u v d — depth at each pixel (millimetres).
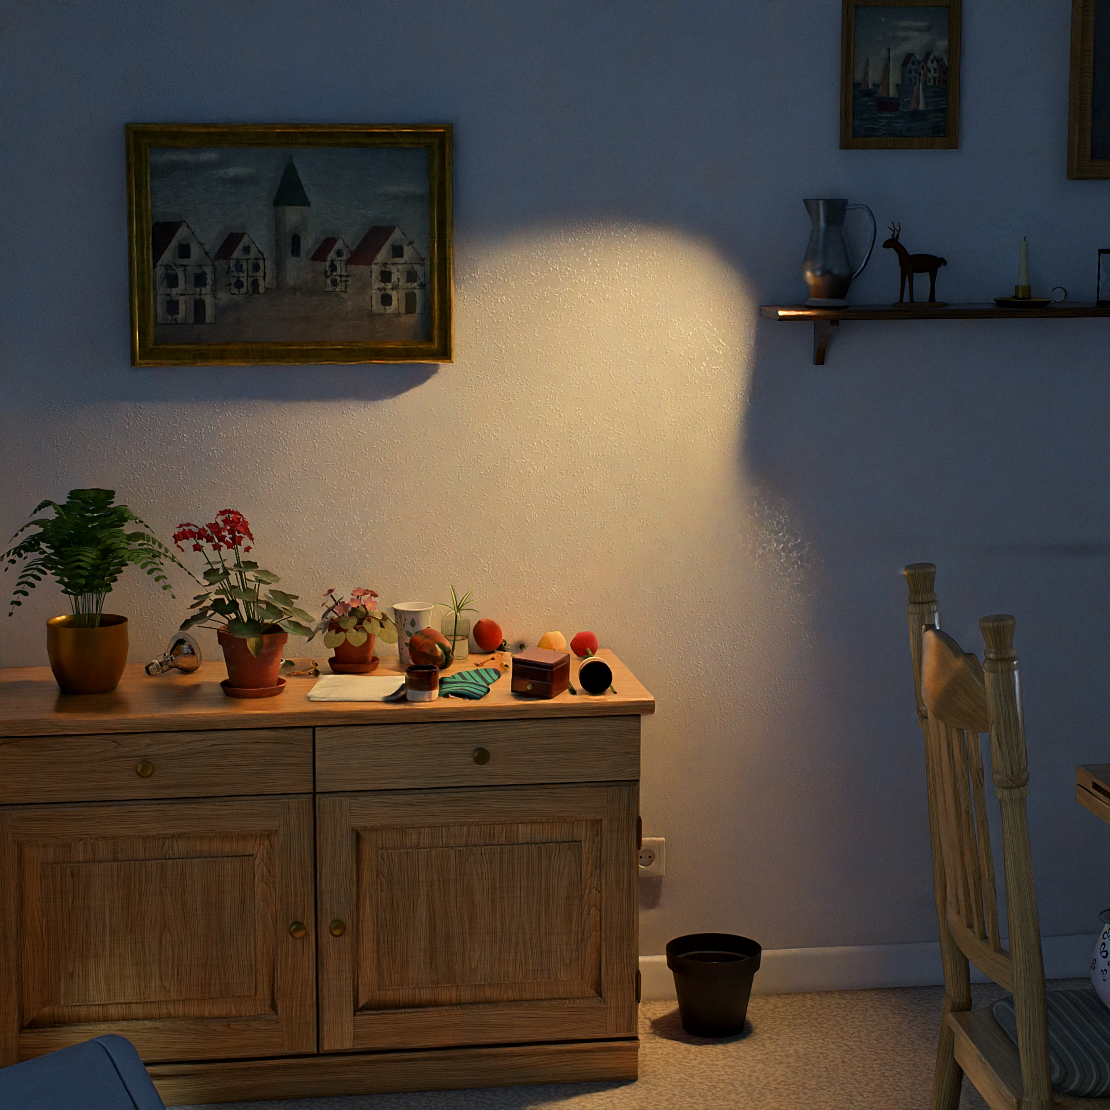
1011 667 3405
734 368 5170
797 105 5108
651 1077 4896
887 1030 5153
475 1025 4798
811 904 5371
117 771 4618
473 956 4778
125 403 4990
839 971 5389
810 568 5259
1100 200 5236
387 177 4972
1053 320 5260
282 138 4923
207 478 5037
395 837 4726
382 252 4993
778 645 5273
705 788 5296
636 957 4832
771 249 5145
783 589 5257
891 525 5272
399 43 4967
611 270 5100
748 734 5292
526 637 5053
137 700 4716
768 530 5233
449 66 4989
